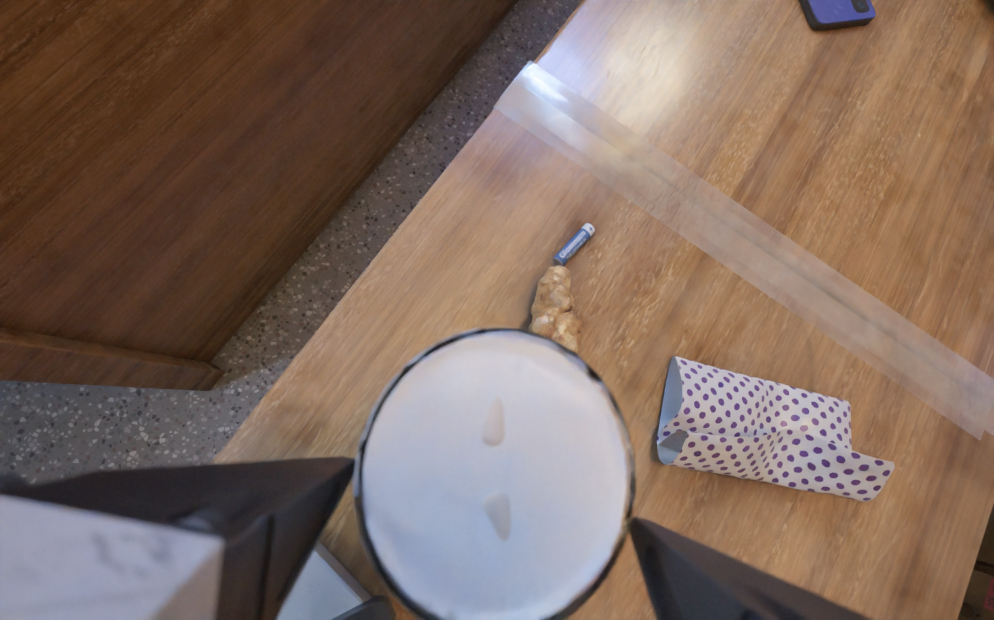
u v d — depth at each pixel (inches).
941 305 15.06
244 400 42.83
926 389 14.31
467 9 45.96
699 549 3.98
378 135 45.36
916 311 14.86
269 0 25.14
